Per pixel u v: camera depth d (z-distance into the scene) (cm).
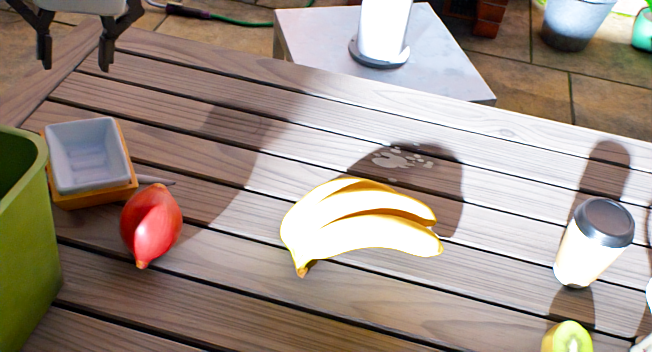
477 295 69.5
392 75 114.9
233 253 70.7
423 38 125.6
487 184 82.8
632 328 67.9
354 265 71.5
